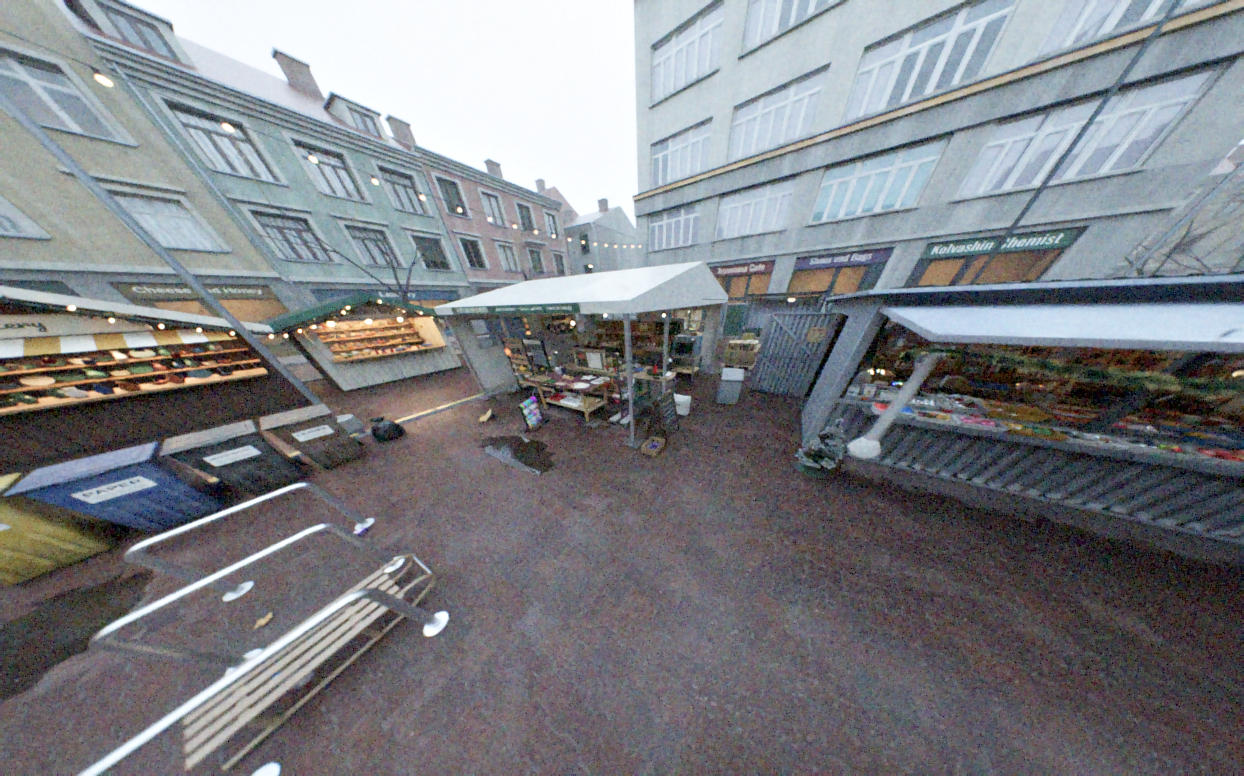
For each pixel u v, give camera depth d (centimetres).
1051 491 207.5
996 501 214.1
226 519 225.4
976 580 156.9
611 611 148.1
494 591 160.7
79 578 178.5
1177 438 167.7
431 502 236.3
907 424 211.9
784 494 230.2
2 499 165.9
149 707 118.0
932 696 112.8
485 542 194.2
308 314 461.4
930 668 121.1
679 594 155.4
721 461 279.7
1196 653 122.8
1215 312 112.7
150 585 172.0
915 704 110.7
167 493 210.7
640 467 274.7
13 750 107.6
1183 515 177.9
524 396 500.4
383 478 272.4
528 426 356.6
